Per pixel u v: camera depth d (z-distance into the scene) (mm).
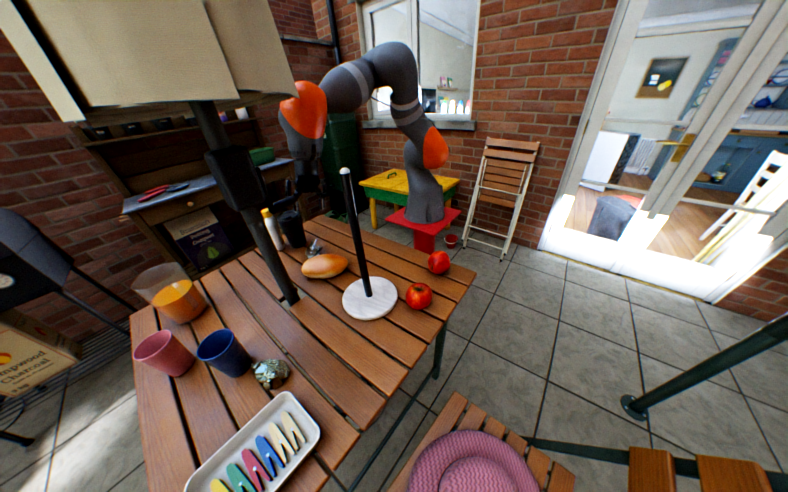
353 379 410
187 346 471
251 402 372
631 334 1153
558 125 1345
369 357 448
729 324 1128
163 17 175
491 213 2012
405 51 631
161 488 266
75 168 1055
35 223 993
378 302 557
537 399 940
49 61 159
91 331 1294
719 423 761
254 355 453
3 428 845
